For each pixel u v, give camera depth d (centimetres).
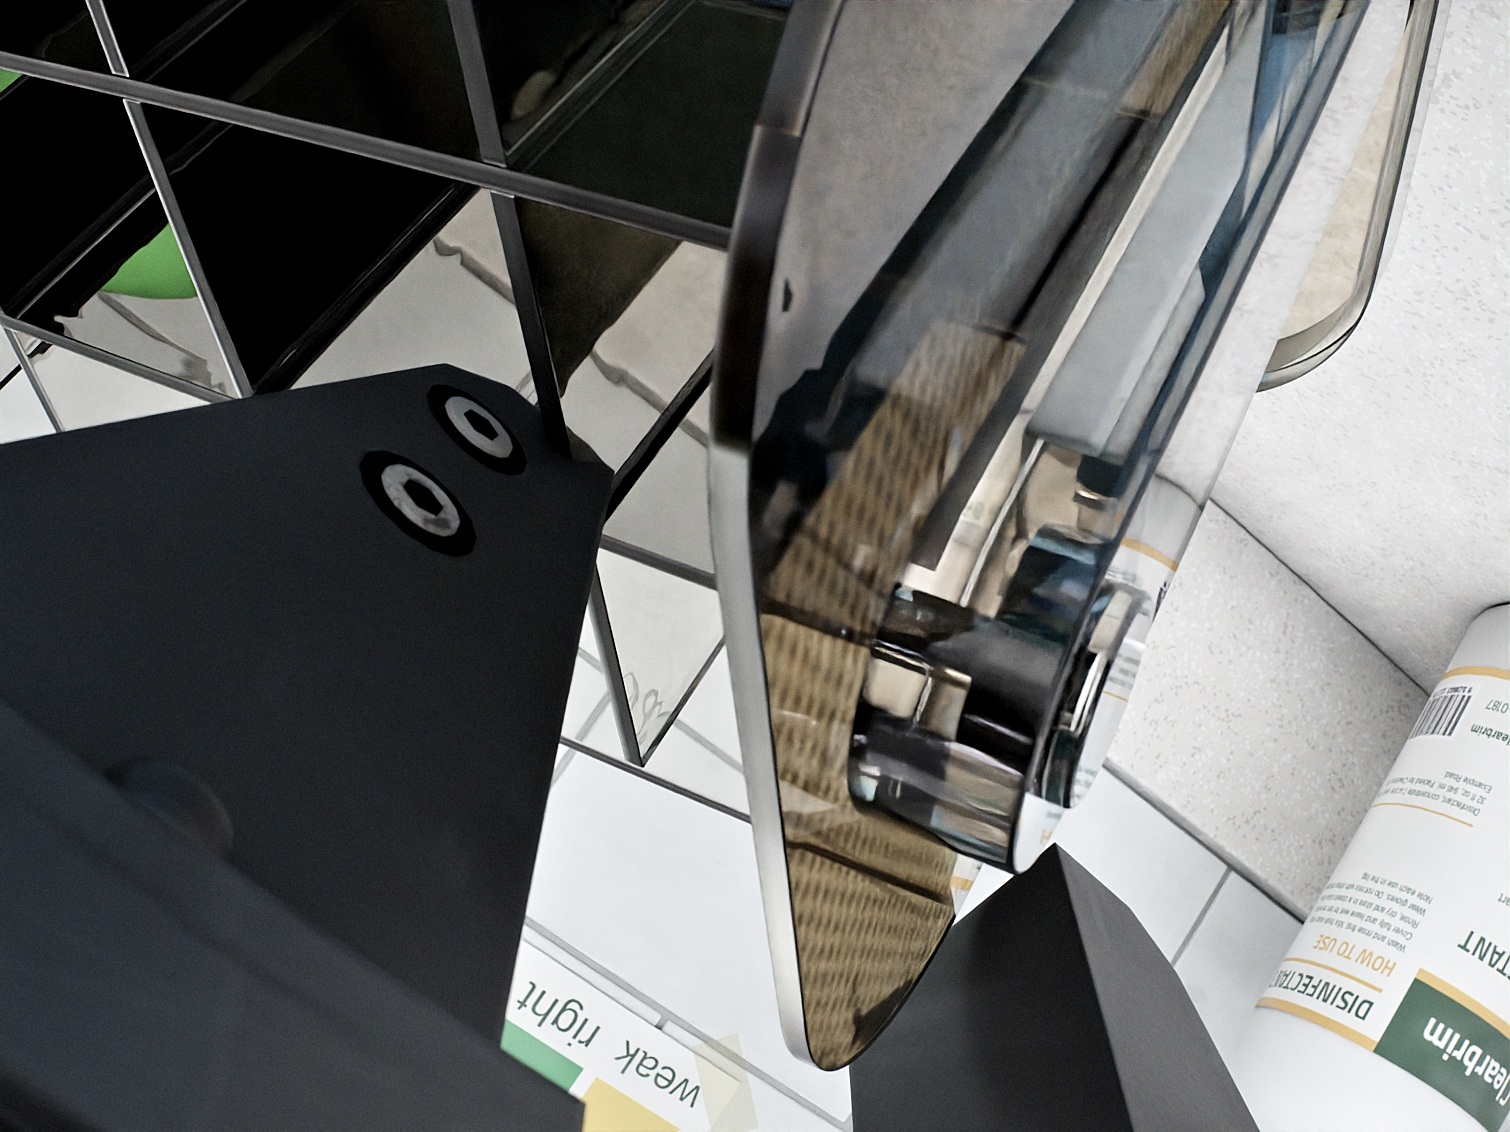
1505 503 45.7
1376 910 46.9
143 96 10.9
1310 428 49.4
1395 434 46.5
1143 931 13.7
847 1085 54.6
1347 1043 45.1
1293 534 56.7
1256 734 58.5
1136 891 58.1
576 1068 51.7
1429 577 52.8
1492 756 47.3
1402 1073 44.2
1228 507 58.2
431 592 8.8
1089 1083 11.2
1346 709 59.8
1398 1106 44.0
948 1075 12.5
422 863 7.0
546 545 10.3
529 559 10.0
